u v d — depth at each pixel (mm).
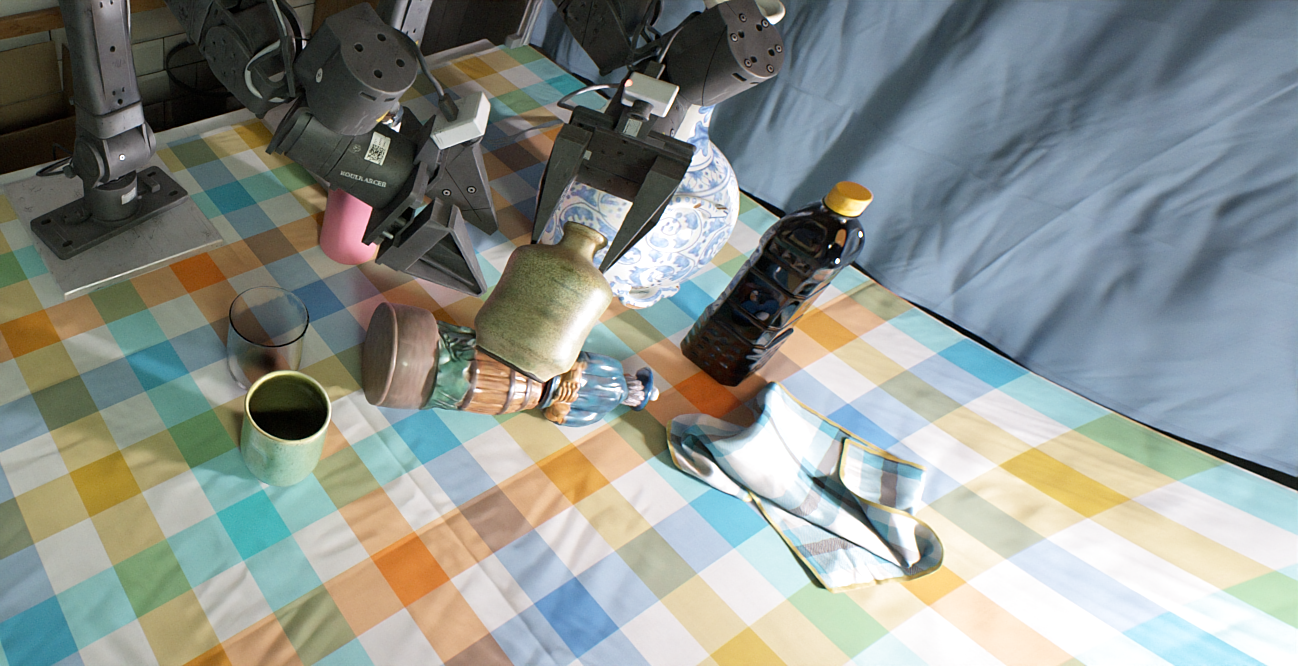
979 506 855
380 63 567
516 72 1362
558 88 1337
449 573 757
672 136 728
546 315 674
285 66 606
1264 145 845
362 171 634
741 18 677
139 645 694
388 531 780
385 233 645
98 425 837
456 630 722
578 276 671
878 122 1019
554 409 852
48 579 727
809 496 821
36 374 875
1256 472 1201
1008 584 803
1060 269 944
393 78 566
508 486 823
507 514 802
